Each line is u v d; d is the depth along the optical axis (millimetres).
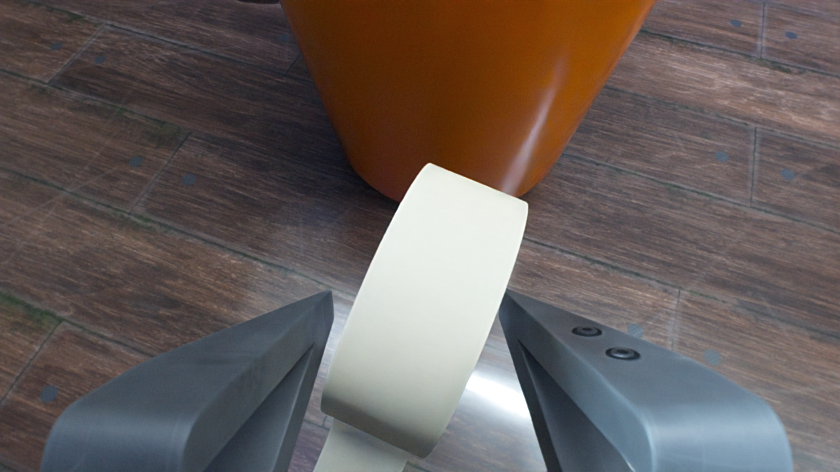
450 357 118
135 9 482
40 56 451
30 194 379
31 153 398
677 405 71
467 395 307
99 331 327
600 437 107
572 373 93
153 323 329
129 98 426
